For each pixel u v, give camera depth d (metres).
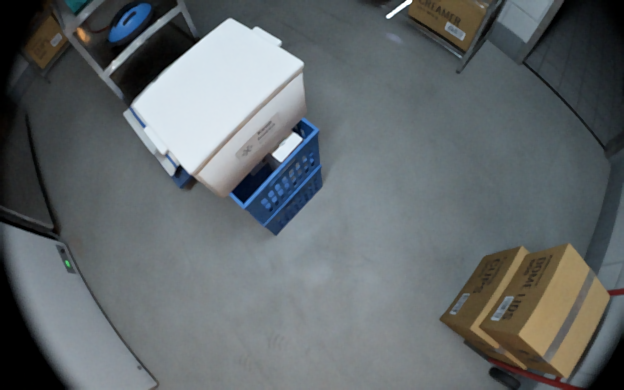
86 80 1.698
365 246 1.346
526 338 0.622
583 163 1.464
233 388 1.130
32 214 1.026
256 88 0.674
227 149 0.682
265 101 0.679
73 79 1.717
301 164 0.994
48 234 1.167
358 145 1.494
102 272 1.283
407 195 1.416
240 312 1.253
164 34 1.494
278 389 1.136
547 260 0.771
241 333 1.222
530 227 1.353
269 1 1.834
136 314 1.224
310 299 1.275
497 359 1.050
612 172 1.410
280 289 1.289
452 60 1.668
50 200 1.406
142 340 1.181
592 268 1.136
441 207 1.396
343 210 1.397
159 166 1.469
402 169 1.455
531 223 1.359
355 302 1.270
